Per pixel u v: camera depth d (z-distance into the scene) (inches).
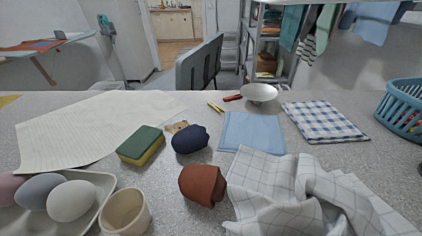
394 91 14.40
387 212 9.82
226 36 105.61
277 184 11.22
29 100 22.50
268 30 53.01
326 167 12.64
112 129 17.00
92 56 87.30
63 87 71.63
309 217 8.75
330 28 23.89
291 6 35.79
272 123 16.81
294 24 34.48
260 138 15.18
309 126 15.77
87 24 83.95
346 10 27.28
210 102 20.03
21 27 56.62
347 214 8.70
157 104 20.66
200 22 186.55
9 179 10.12
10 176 10.26
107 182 11.76
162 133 14.83
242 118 17.63
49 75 64.45
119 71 101.53
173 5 190.16
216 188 9.65
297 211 8.43
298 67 55.78
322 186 9.42
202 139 13.16
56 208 8.77
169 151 14.40
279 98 21.00
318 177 9.78
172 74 71.69
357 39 31.20
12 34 54.23
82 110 20.06
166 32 192.20
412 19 22.11
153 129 14.95
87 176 12.01
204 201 9.52
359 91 21.84
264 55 64.68
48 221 9.95
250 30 63.64
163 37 196.02
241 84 93.80
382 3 20.91
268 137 15.22
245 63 77.16
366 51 29.21
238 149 14.09
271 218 8.45
